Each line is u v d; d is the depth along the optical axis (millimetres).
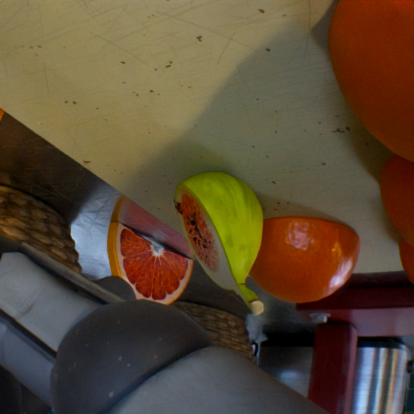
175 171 222
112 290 121
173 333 53
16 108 194
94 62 157
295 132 173
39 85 176
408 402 1622
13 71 170
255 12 122
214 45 139
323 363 454
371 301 394
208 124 180
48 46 153
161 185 239
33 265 73
